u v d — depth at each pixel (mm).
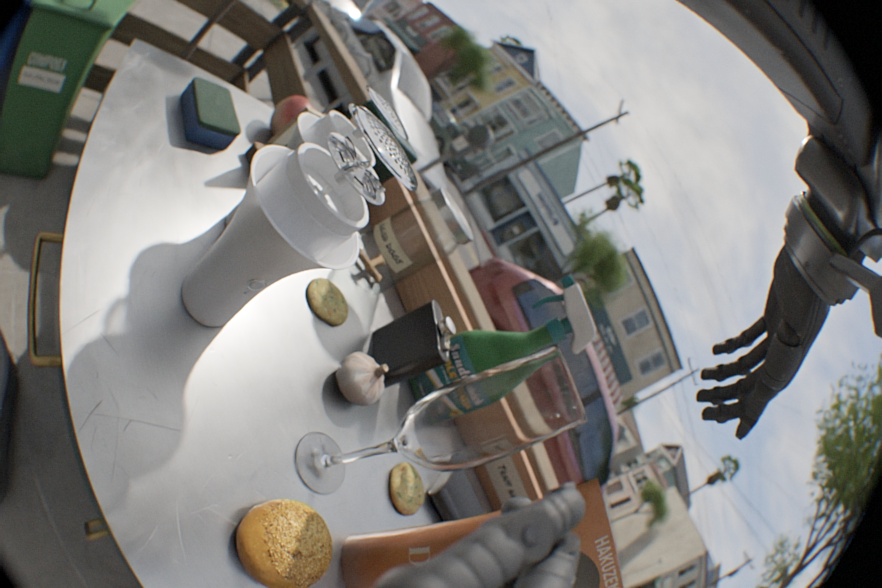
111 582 254
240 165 322
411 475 332
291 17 887
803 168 51
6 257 304
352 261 193
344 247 207
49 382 398
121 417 120
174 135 234
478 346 414
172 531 110
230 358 220
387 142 144
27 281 387
